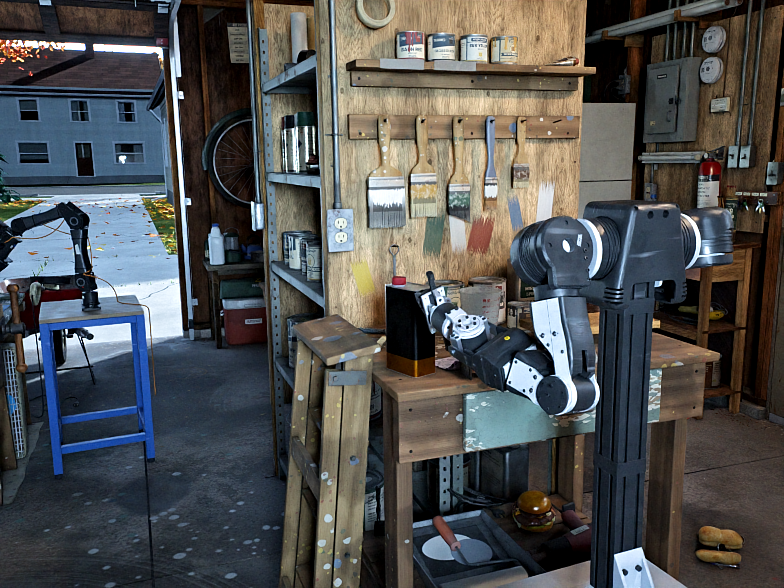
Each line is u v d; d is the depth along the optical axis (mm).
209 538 2583
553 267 1076
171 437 3526
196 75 5283
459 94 2037
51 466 3219
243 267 5129
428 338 1574
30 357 5011
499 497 2507
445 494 2315
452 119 2022
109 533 2633
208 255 5297
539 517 2109
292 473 1913
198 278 5532
